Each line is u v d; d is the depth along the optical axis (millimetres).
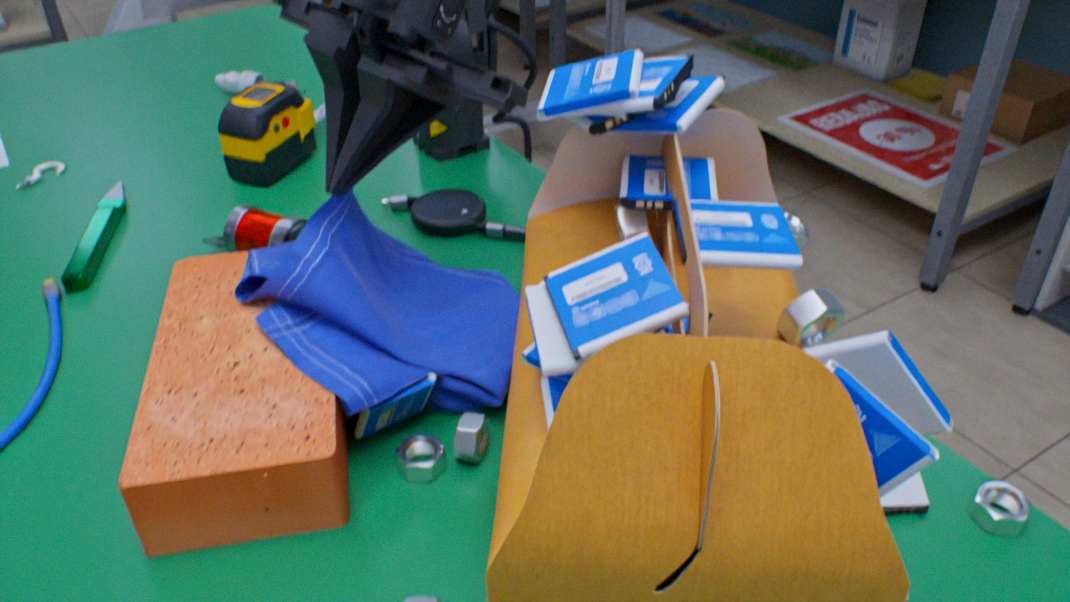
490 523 452
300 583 423
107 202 712
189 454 425
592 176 464
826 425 274
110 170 781
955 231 1864
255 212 641
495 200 729
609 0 2253
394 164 784
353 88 489
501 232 672
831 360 283
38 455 495
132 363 561
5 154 810
